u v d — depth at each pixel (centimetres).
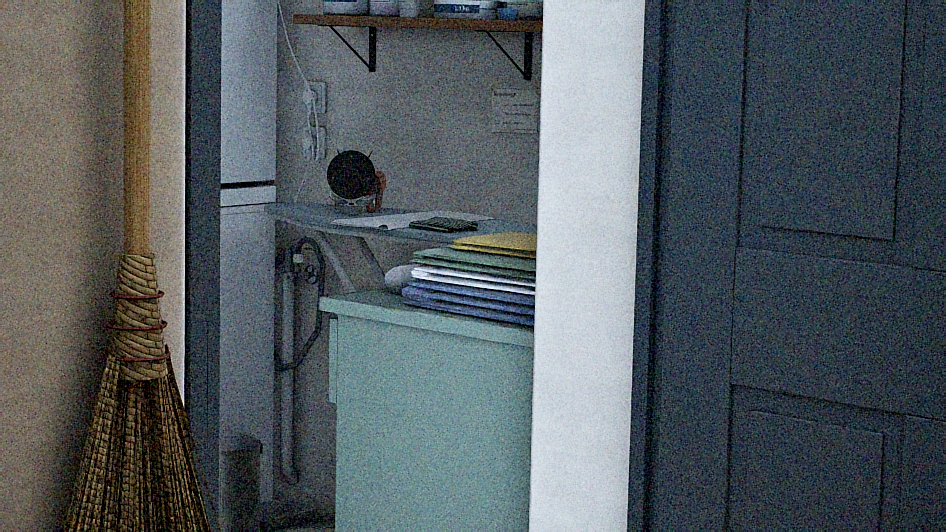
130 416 193.6
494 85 485.2
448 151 497.5
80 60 190.4
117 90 194.0
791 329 251.1
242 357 531.7
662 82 267.1
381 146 513.2
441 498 319.8
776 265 251.8
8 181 185.7
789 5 247.6
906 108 238.4
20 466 190.1
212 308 206.1
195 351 205.0
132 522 195.3
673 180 261.6
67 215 191.1
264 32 525.3
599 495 285.9
